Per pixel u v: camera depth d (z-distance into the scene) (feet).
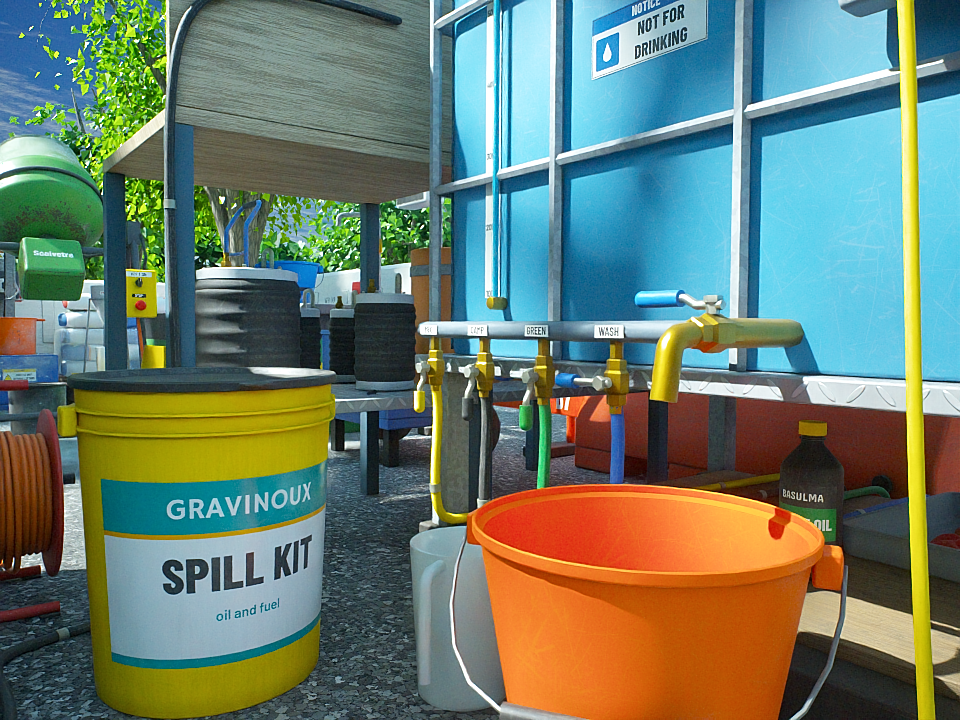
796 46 2.755
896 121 2.481
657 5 3.256
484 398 3.899
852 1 2.365
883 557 3.694
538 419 8.131
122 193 5.564
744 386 2.807
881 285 2.531
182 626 2.906
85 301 15.422
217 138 4.501
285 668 3.147
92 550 3.012
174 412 2.834
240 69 4.362
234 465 2.919
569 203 3.719
